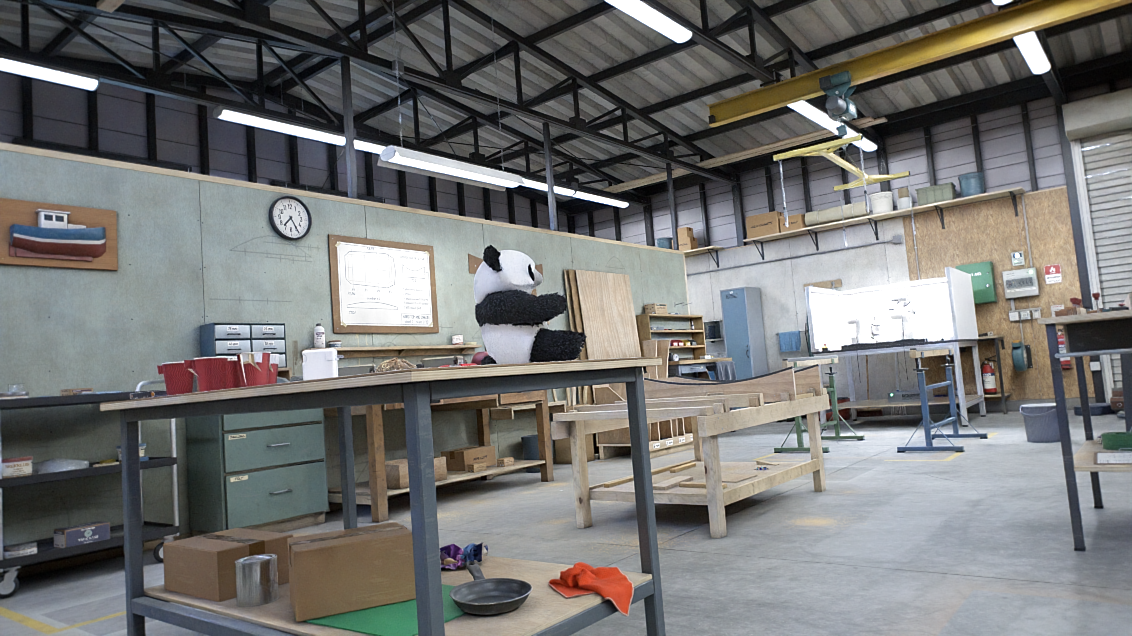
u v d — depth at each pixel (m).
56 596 3.299
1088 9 5.441
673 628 2.249
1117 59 7.811
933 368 9.082
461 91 6.591
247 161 8.295
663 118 9.341
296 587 1.877
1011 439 6.053
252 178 8.226
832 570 2.728
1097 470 2.692
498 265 1.988
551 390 6.991
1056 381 2.770
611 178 10.956
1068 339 3.054
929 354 5.908
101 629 2.729
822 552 2.993
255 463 4.330
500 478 6.203
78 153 6.928
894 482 4.481
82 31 5.689
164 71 7.443
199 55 6.377
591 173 10.687
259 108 6.731
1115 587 2.296
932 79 8.519
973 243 8.833
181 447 4.429
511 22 7.275
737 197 10.716
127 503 2.334
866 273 9.584
